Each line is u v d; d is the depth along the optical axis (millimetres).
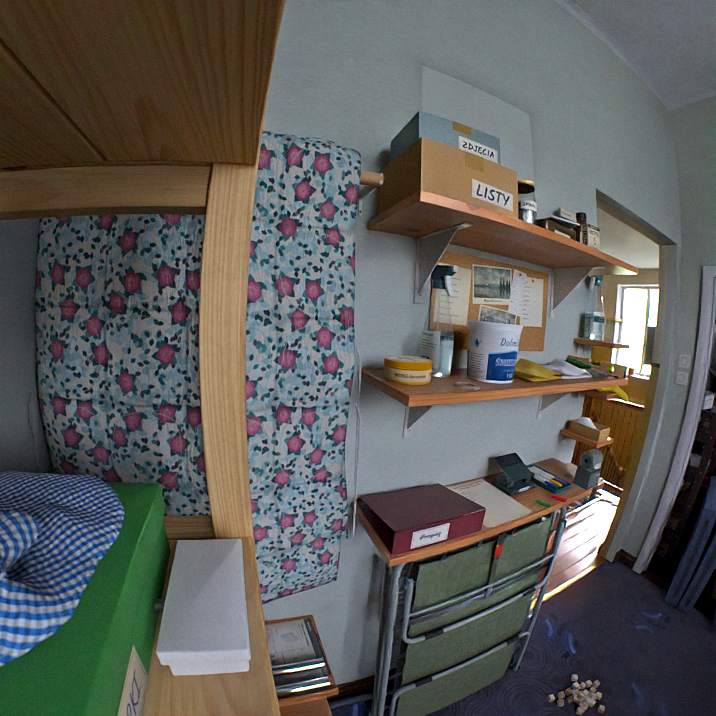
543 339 949
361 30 628
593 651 1005
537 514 731
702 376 1260
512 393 621
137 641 133
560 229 695
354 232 561
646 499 1515
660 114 1177
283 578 600
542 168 877
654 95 1145
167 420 484
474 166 549
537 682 920
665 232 1244
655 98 1150
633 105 1063
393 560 588
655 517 1423
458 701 893
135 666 119
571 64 887
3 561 92
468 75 746
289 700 528
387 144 704
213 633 153
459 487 883
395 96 690
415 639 744
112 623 108
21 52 78
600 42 945
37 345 410
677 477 1341
